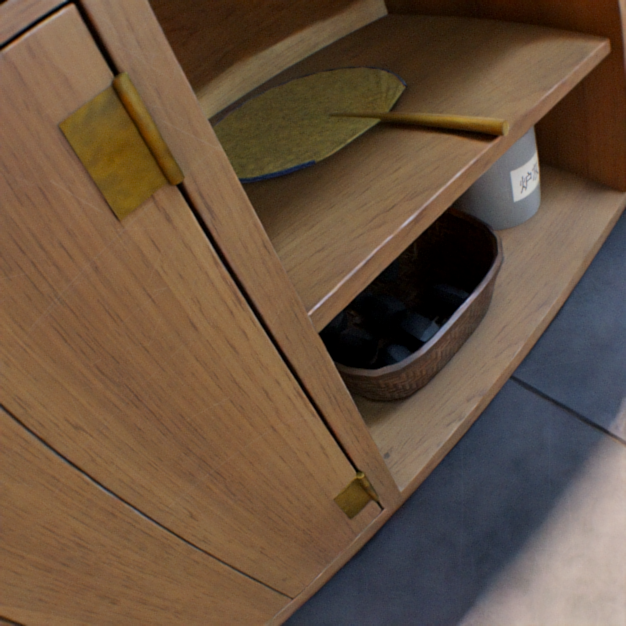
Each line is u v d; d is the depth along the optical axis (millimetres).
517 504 538
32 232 175
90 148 176
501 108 424
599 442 545
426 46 578
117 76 168
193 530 312
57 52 148
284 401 319
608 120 582
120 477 255
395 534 566
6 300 177
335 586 546
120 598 290
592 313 662
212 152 216
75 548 249
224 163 223
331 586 547
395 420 550
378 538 570
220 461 303
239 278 258
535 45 505
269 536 373
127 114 180
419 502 583
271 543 380
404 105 478
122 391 236
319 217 395
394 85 501
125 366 232
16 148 155
